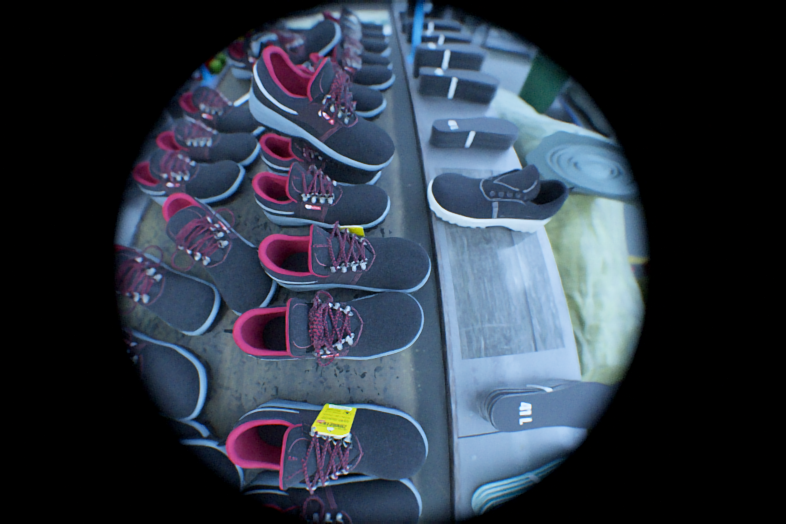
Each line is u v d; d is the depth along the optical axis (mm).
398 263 369
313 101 307
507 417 294
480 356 382
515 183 382
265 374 368
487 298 422
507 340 392
